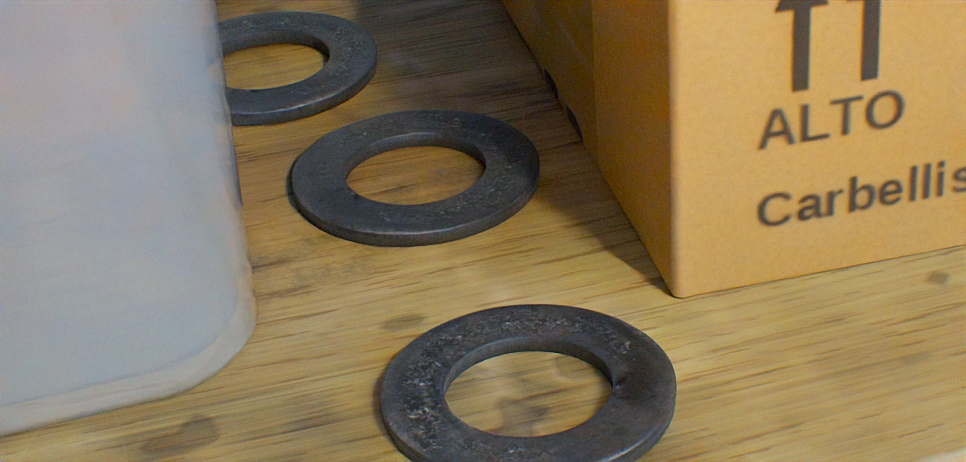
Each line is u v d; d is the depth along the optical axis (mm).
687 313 372
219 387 360
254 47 476
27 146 442
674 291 375
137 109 453
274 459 341
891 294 373
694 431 341
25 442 349
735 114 358
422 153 428
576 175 417
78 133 445
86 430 351
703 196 365
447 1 492
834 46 355
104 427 352
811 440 337
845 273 380
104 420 353
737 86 355
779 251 375
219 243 402
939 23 358
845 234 377
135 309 383
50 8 503
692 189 364
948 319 365
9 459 345
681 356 360
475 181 417
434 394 349
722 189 365
